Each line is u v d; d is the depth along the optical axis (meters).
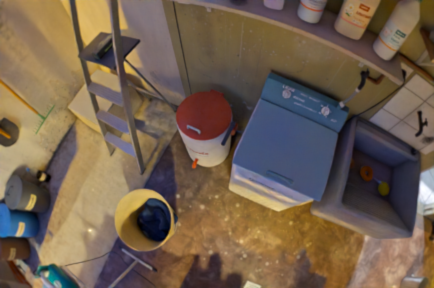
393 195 1.051
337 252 1.476
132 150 1.616
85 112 1.622
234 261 1.496
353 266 1.407
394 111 0.847
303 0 0.545
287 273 1.437
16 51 1.045
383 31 0.487
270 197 1.234
